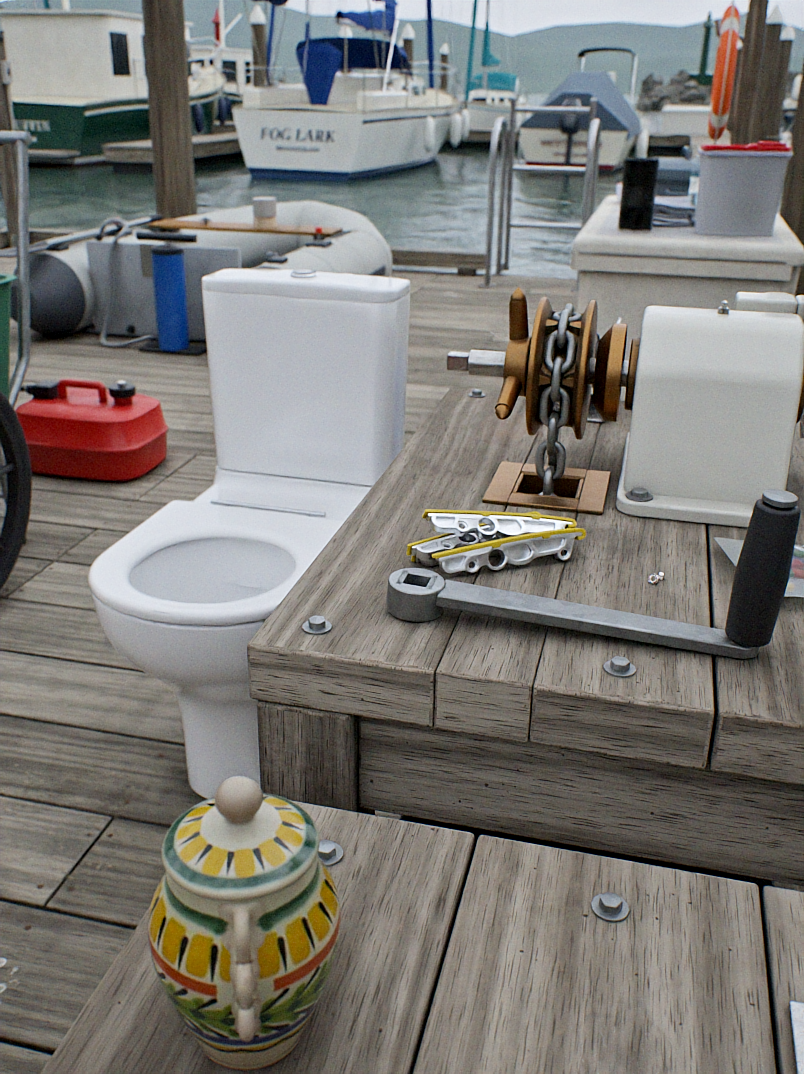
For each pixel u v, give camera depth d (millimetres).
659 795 692
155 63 5995
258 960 439
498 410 963
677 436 924
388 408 1593
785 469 910
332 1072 483
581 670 683
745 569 672
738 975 539
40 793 1544
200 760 1511
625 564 837
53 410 2720
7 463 2122
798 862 685
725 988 531
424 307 5011
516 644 714
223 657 1283
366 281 1561
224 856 441
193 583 1519
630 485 947
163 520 1518
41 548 2357
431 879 601
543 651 707
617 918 572
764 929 579
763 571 665
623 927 568
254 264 5599
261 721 732
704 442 920
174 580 1498
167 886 458
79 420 2688
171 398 3499
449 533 839
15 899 1344
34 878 1379
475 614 754
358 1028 505
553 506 942
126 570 1373
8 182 6228
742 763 649
